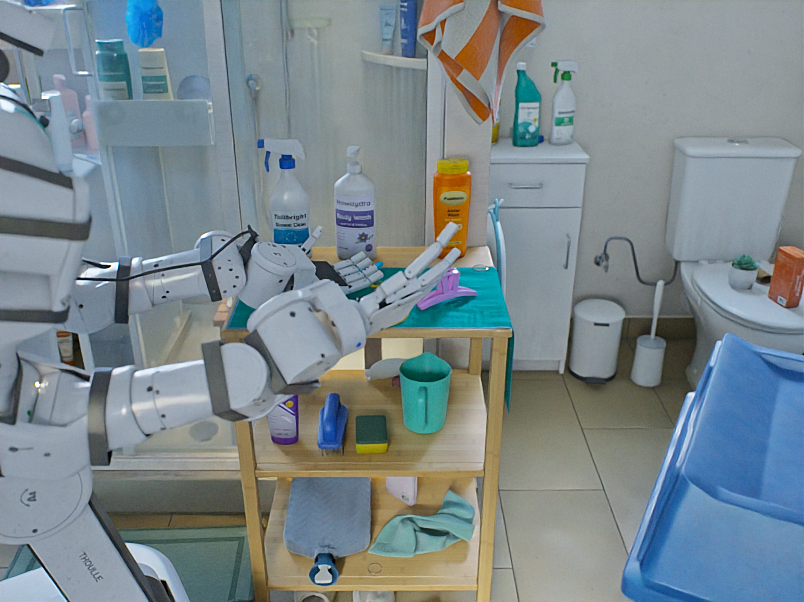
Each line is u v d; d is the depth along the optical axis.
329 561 1.677
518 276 2.620
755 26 2.536
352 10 2.509
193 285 1.279
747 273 2.366
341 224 1.654
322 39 2.548
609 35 2.549
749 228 2.657
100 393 0.888
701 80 2.612
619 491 2.220
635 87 2.622
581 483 2.253
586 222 2.833
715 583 0.953
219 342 0.903
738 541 0.927
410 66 2.402
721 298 2.357
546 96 2.635
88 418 0.880
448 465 1.564
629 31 2.543
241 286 1.303
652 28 2.539
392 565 1.737
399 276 0.942
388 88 2.618
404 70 2.592
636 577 0.998
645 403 2.628
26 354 0.923
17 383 0.861
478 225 1.776
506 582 1.914
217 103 1.708
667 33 2.546
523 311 2.677
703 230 2.661
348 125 2.672
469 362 1.874
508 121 2.672
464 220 1.661
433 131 1.733
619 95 2.634
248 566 1.952
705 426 1.041
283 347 0.905
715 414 1.072
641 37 2.552
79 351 2.957
